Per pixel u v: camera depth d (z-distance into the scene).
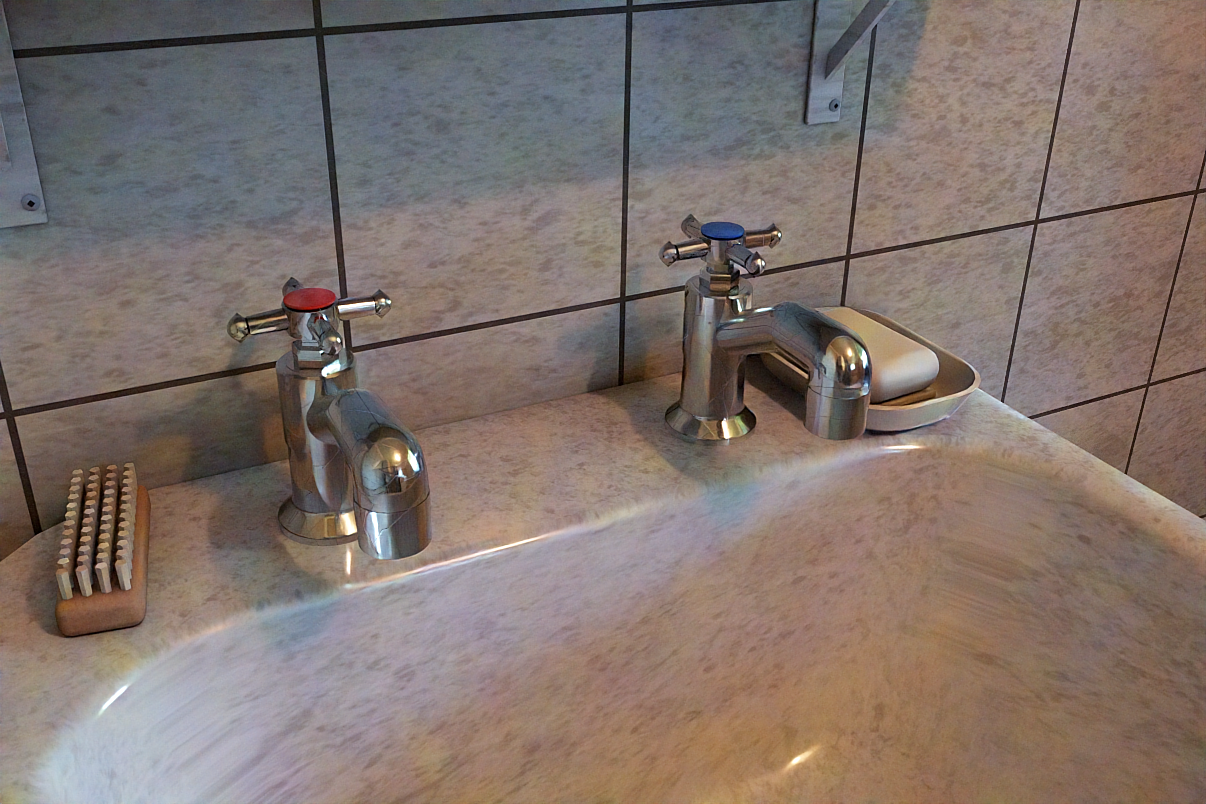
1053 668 0.575
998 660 0.595
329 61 0.514
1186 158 0.805
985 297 0.770
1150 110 0.768
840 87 0.643
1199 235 0.847
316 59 0.512
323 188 0.537
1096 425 0.885
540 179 0.586
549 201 0.593
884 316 0.694
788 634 0.608
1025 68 0.703
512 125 0.567
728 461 0.587
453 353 0.604
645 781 0.575
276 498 0.551
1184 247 0.845
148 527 0.514
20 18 0.454
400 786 0.523
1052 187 0.756
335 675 0.502
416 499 0.422
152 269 0.517
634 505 0.555
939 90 0.680
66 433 0.529
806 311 0.522
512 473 0.574
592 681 0.561
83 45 0.468
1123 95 0.751
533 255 0.602
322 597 0.493
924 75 0.670
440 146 0.554
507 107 0.562
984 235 0.746
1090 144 0.756
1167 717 0.530
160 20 0.477
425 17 0.526
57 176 0.483
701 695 0.587
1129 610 0.550
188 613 0.474
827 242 0.689
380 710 0.516
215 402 0.556
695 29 0.590
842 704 0.617
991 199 0.736
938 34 0.662
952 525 0.615
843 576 0.619
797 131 0.645
